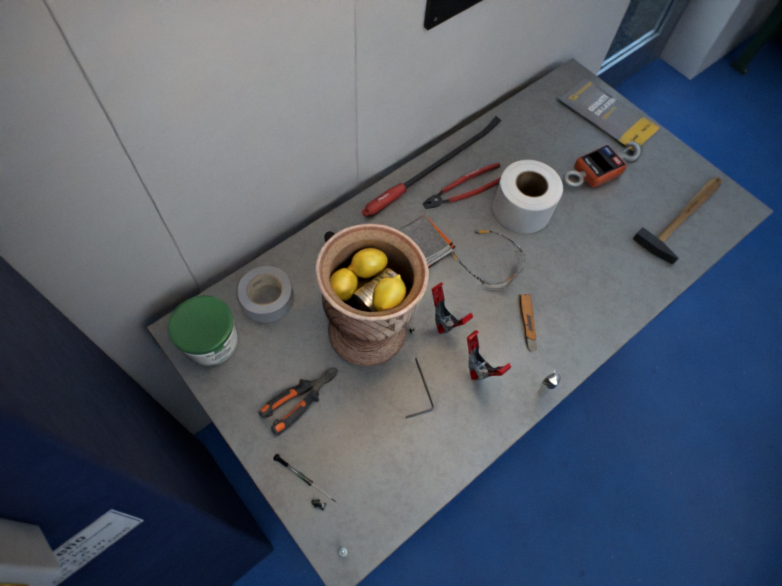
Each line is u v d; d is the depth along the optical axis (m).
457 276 1.437
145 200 1.125
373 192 1.543
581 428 2.194
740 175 2.780
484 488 2.082
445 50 1.418
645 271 1.464
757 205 1.571
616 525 2.043
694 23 2.873
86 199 1.030
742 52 3.169
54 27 0.787
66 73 0.843
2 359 0.575
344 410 1.274
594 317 1.400
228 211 1.316
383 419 1.268
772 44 3.207
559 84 1.749
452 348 1.350
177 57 0.944
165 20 0.884
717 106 2.980
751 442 2.196
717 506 2.085
